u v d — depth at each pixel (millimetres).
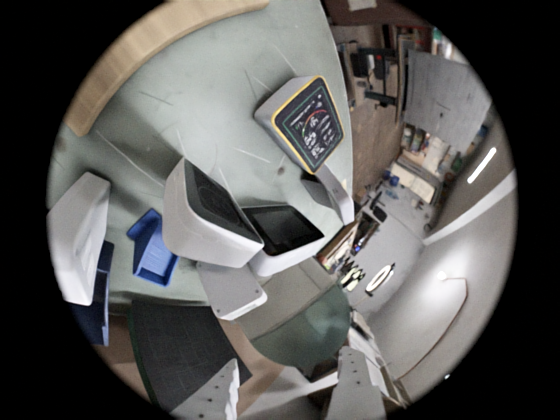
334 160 231
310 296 246
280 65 88
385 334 1414
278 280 289
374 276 3073
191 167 91
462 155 1674
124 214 78
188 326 157
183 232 50
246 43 60
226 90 83
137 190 80
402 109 680
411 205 3378
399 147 3906
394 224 3437
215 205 83
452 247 1307
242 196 162
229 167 130
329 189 172
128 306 114
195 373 83
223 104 90
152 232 92
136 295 121
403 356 646
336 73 120
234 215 100
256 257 127
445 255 1423
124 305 107
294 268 288
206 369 102
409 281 2280
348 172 291
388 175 3774
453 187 2329
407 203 3473
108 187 52
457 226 1377
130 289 109
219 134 105
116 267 84
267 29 56
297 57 88
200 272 159
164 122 69
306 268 277
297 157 134
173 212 53
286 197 212
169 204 61
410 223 3092
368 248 3515
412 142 2995
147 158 75
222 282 153
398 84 531
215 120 95
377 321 2096
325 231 426
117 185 63
